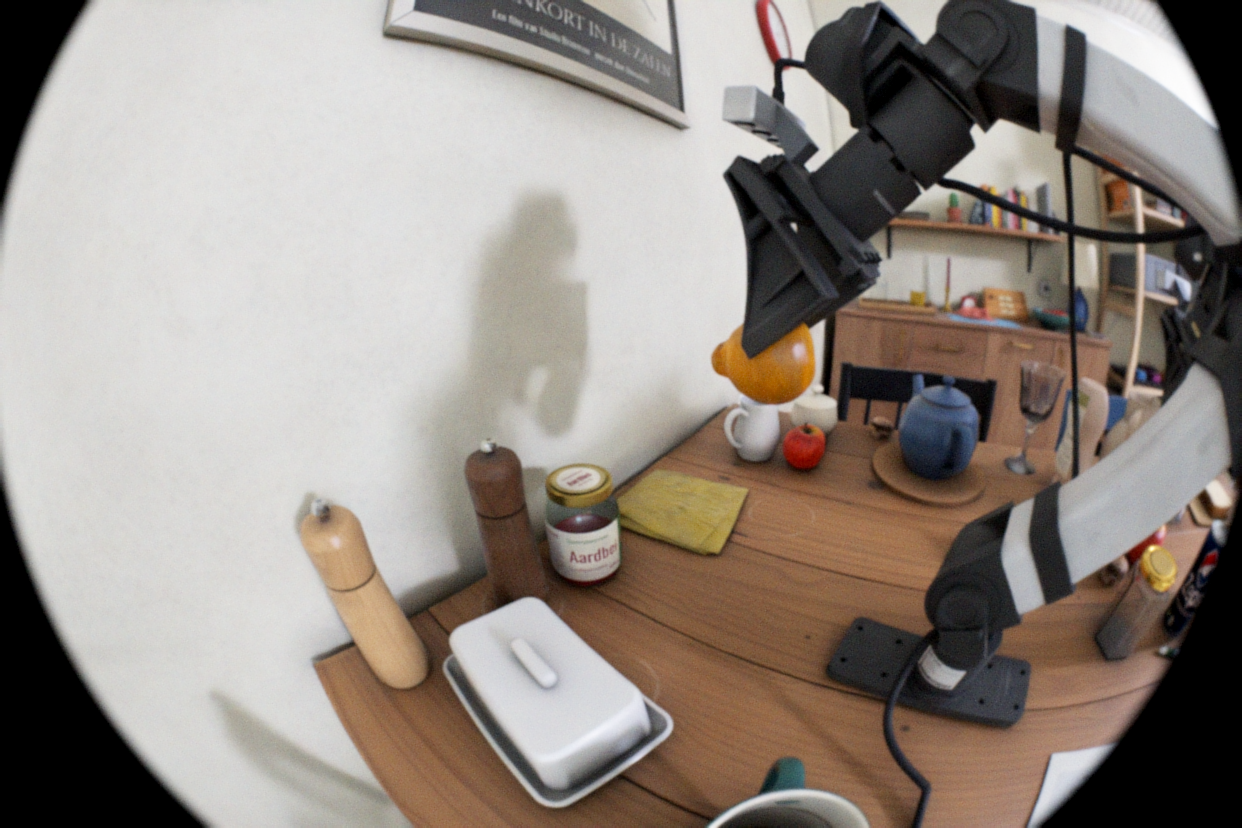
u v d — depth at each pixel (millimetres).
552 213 416
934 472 426
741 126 232
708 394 772
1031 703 84
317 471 244
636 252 542
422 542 322
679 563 384
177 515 138
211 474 169
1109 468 85
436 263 319
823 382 1952
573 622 307
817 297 213
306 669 202
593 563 344
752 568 363
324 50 194
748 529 429
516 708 167
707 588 343
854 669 205
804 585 325
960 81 117
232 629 154
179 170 128
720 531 421
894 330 1552
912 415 460
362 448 276
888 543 355
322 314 244
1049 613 155
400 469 305
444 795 120
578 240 452
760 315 246
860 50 162
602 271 491
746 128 235
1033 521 123
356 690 190
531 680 190
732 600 323
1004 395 1226
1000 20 80
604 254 491
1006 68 94
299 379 232
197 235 153
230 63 133
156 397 134
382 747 145
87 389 77
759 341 251
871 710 168
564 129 412
